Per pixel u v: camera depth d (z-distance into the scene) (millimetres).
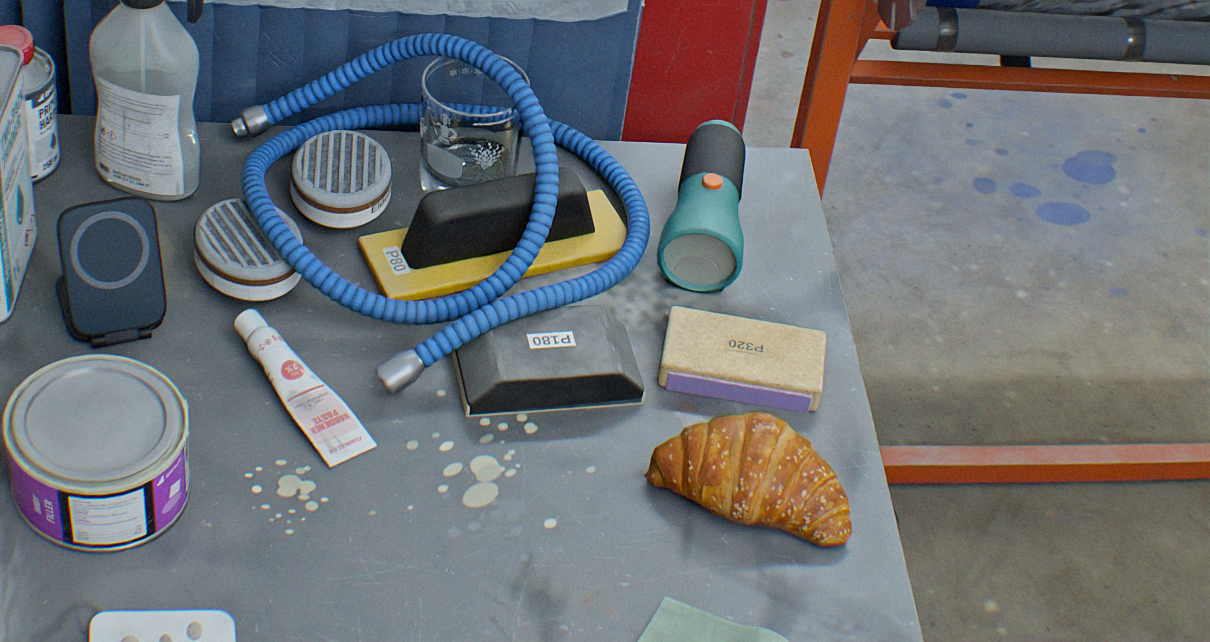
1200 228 3039
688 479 1278
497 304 1359
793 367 1377
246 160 1474
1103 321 2837
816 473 1278
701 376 1370
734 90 1769
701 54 1744
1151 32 2318
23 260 1397
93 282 1337
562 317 1381
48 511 1188
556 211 1459
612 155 1592
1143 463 2532
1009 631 2344
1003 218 3013
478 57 1481
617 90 1648
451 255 1441
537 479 1300
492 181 1456
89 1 1588
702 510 1292
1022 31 2297
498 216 1437
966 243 2955
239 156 1541
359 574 1217
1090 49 2312
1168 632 2358
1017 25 2298
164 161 1459
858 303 2821
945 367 2728
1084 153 3171
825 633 1215
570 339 1363
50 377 1238
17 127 1347
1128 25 2318
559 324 1375
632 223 1487
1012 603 2382
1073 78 2440
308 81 1598
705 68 1753
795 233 1536
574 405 1354
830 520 1267
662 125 1787
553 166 1441
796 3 3441
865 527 1292
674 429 1351
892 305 2824
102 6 1585
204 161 1531
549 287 1381
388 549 1236
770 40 3340
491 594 1215
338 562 1223
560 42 1591
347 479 1281
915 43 2290
